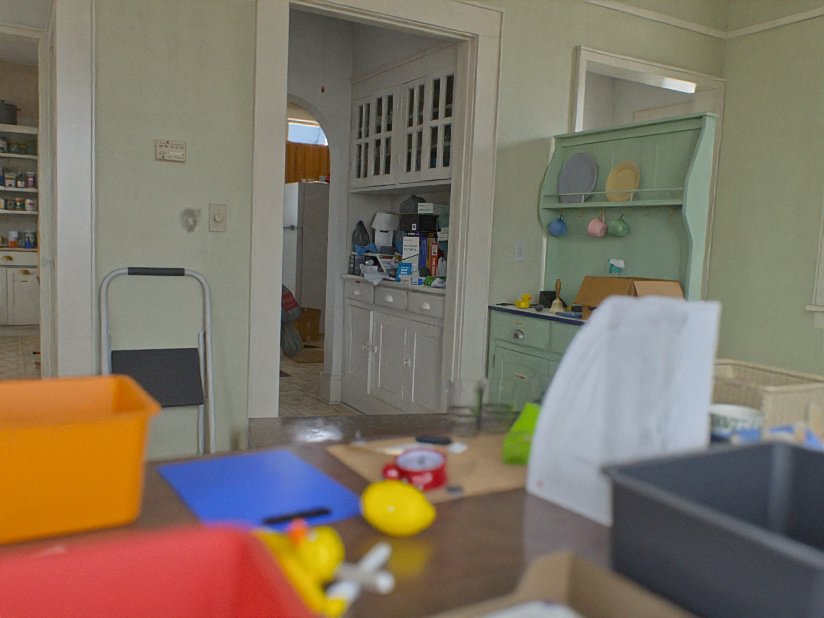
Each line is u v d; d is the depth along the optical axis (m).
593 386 1.020
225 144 2.901
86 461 0.886
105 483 0.903
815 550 0.878
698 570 0.662
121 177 2.724
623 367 0.979
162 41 2.742
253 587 0.520
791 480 0.907
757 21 4.091
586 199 3.544
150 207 2.787
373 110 4.391
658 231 3.154
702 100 4.350
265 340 3.056
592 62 3.792
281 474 1.140
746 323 4.173
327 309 4.970
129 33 2.682
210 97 2.852
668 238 3.106
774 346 4.021
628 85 5.734
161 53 2.745
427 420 2.808
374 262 4.793
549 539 0.941
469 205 3.491
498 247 3.625
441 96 3.733
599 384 1.011
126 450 0.909
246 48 2.899
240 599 0.547
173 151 2.779
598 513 1.041
